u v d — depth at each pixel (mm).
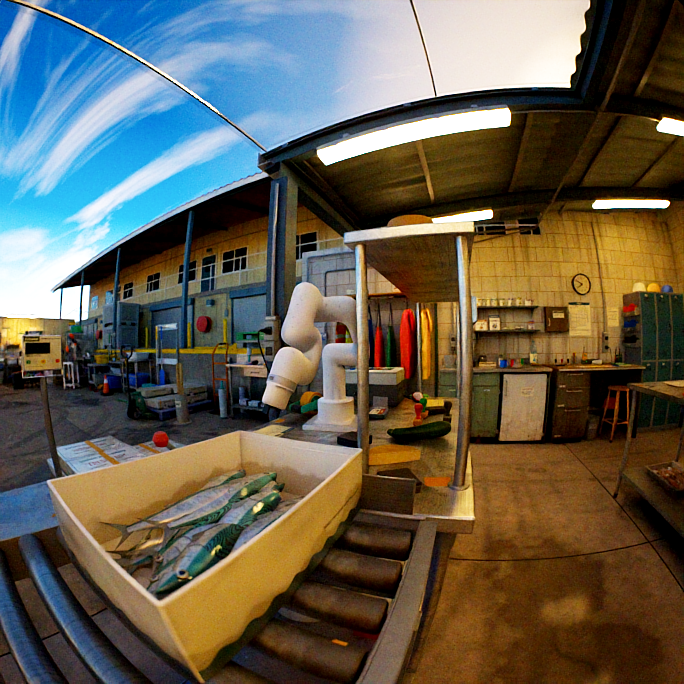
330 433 956
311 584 266
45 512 1040
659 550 634
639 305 2279
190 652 109
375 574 292
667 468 1048
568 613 610
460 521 418
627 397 2256
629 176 1811
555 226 3038
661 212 2250
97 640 103
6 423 2427
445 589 1007
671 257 2230
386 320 3997
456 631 731
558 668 361
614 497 1315
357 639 610
